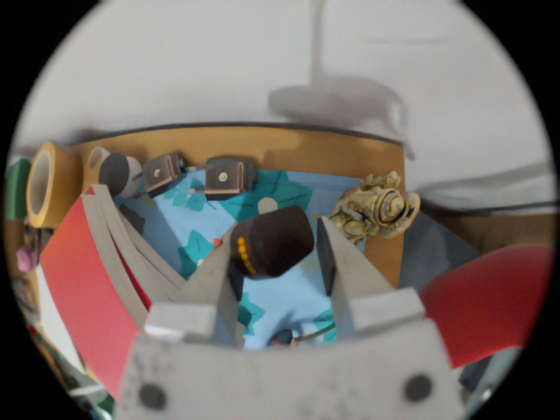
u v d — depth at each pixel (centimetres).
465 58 6.0
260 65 11.5
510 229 37.7
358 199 10.8
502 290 11.8
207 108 17.6
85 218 9.3
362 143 16.4
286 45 9.5
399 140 20.6
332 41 8.7
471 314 14.0
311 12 6.7
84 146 16.4
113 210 12.2
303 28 7.9
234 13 6.8
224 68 11.7
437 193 45.2
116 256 10.6
